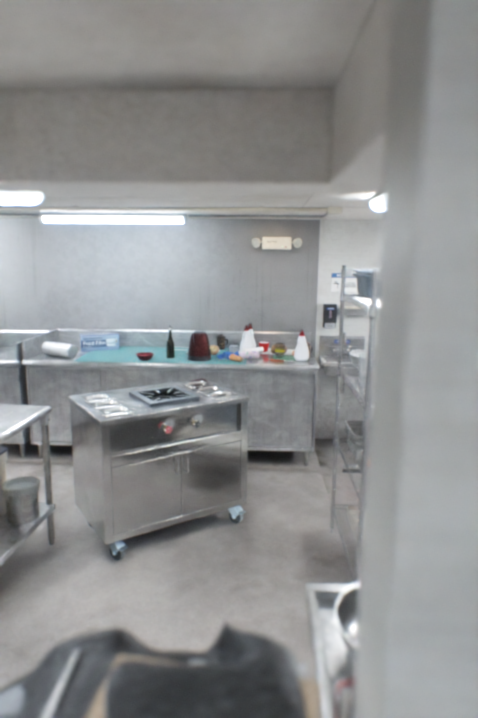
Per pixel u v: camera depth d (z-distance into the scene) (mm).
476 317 502
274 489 4137
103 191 1281
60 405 4566
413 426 525
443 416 521
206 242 4997
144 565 3107
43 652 2421
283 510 3796
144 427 3102
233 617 2667
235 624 2616
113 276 5100
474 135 472
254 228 4952
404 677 578
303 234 4940
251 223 4945
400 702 584
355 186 1149
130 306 5146
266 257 4996
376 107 675
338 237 4930
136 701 738
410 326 507
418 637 568
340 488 4165
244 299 5080
